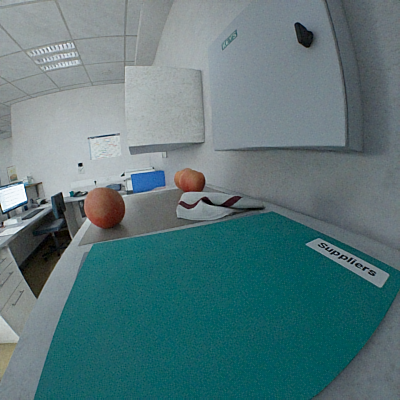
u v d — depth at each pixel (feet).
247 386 0.179
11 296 2.381
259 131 0.938
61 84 5.770
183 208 1.186
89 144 8.073
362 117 0.535
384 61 0.338
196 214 1.099
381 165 0.529
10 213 4.747
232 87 1.060
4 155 9.724
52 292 0.412
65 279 0.487
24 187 5.555
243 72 0.910
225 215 1.069
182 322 0.324
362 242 0.588
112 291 0.411
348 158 0.691
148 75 1.716
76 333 0.262
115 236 0.840
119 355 0.234
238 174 1.716
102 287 0.423
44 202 6.887
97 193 0.838
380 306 0.244
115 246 0.667
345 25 0.367
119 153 8.933
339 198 0.787
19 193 4.765
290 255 0.536
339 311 0.280
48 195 7.701
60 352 0.205
